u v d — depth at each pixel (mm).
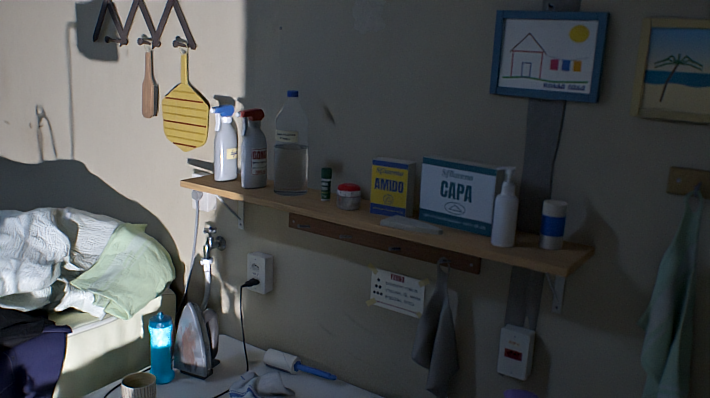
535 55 1520
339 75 1850
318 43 1872
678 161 1399
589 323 1567
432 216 1651
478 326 1737
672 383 1356
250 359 2110
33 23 2648
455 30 1633
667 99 1380
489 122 1623
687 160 1389
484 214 1560
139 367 2175
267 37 1974
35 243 1955
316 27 1867
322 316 2037
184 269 2374
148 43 2200
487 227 1560
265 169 1941
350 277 1949
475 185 1562
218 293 2292
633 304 1502
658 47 1373
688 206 1352
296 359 2024
